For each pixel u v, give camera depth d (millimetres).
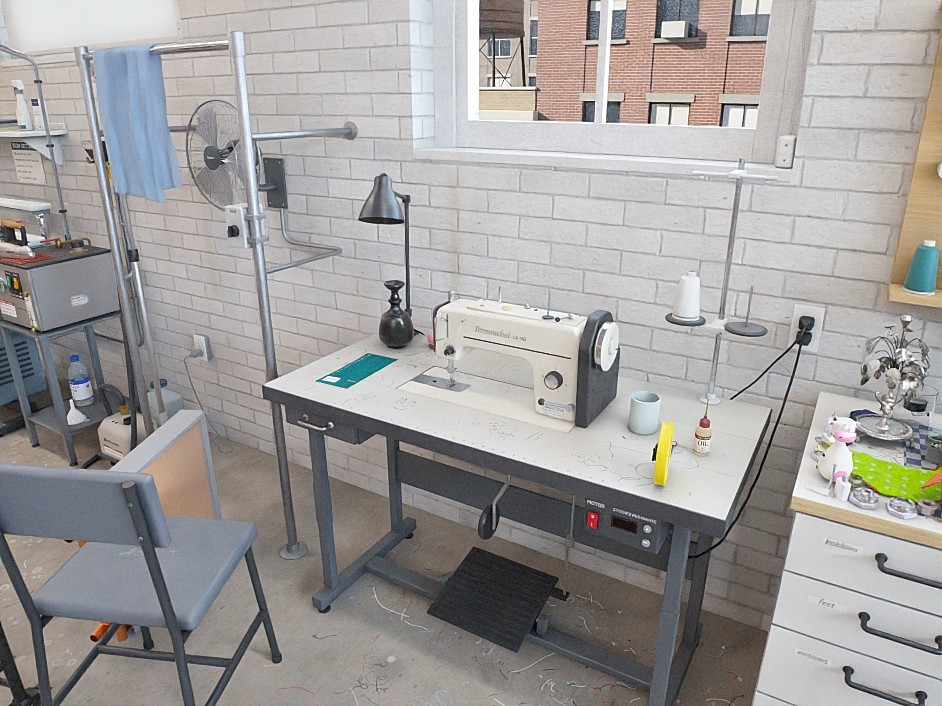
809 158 1538
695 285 1549
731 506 1266
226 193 2269
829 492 1233
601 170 1802
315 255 2444
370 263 2321
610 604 2087
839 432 1222
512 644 1820
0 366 3135
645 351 1900
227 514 2532
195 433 2271
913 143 1423
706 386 1839
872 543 1178
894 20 1372
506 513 2053
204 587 1469
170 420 2234
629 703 1738
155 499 1238
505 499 2037
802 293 1637
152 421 2576
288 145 2347
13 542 2348
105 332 3372
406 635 1965
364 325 2426
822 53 1458
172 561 1550
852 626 1244
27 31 3025
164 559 1557
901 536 1146
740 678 1810
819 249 1587
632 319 1890
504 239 2021
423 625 2003
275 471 2828
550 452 1458
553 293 1993
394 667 1852
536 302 2032
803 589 1272
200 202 2682
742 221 1658
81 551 1578
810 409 1713
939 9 1320
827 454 1254
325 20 2105
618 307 1900
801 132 1529
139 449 2048
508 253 2029
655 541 1317
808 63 1479
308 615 2038
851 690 1284
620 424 1582
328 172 2291
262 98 2342
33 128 2994
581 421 1557
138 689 1765
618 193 1798
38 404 3425
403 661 1872
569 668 1849
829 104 1483
